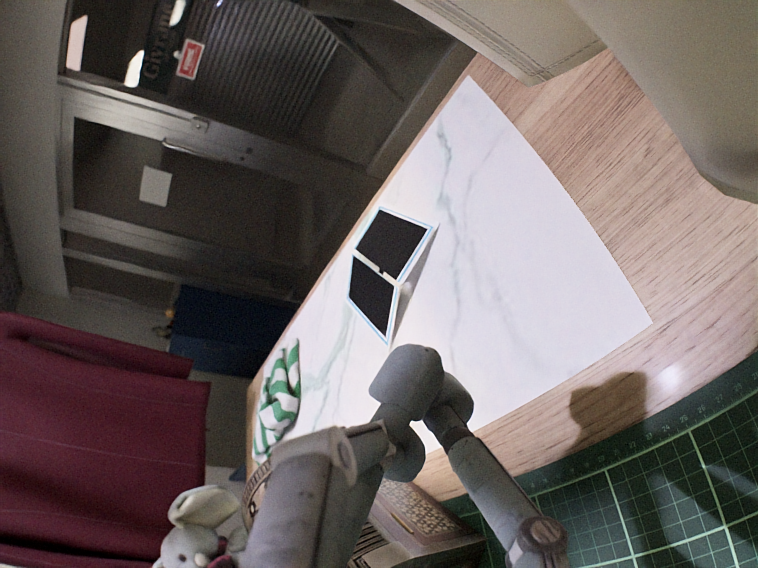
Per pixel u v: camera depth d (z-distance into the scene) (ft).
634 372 0.547
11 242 7.391
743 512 0.313
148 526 1.699
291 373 1.901
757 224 0.403
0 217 6.526
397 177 1.474
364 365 1.354
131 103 5.795
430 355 0.431
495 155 0.992
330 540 0.169
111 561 1.424
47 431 1.648
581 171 0.734
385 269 1.270
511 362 0.792
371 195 8.629
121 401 2.098
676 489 0.415
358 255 1.619
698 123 0.166
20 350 1.803
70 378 1.947
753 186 0.187
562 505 0.576
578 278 0.693
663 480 0.439
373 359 1.309
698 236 0.492
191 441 2.185
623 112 0.655
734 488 0.339
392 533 0.668
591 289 0.661
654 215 0.571
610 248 0.643
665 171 0.561
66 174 6.548
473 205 1.032
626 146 0.642
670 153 0.555
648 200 0.586
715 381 0.416
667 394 0.486
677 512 0.400
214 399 10.500
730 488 0.345
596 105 0.719
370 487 0.362
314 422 1.624
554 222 0.774
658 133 0.580
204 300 10.041
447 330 1.008
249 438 2.595
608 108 0.690
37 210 6.984
